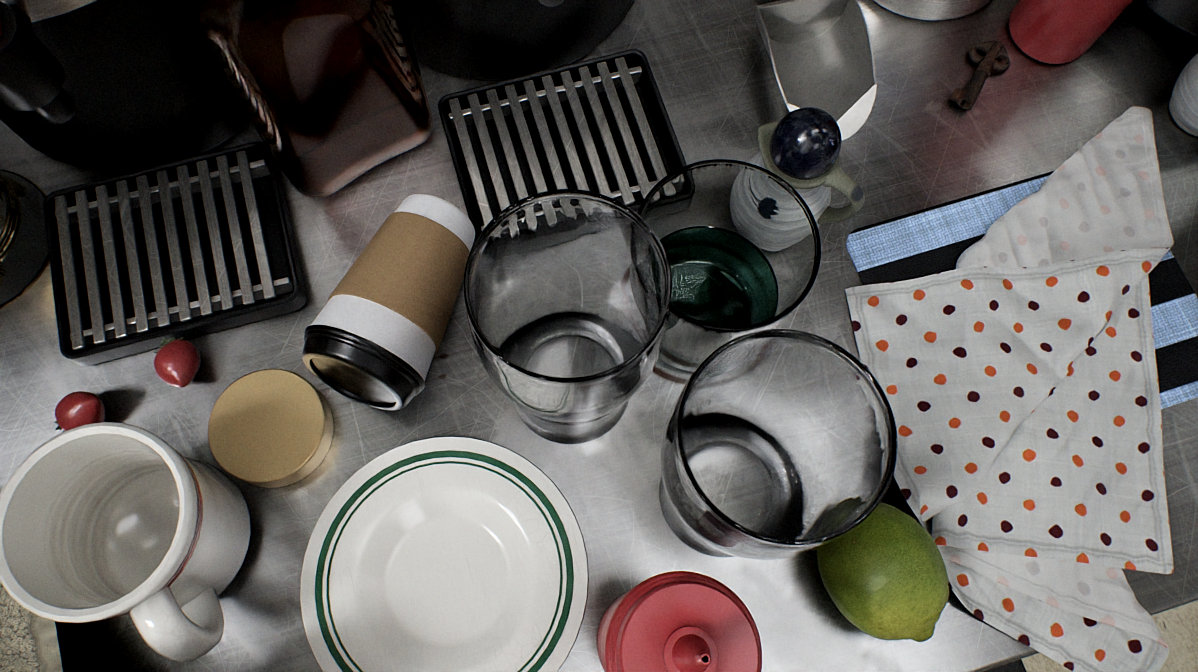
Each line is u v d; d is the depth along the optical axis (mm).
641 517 457
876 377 481
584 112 530
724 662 274
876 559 399
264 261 480
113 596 412
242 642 436
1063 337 480
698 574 298
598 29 530
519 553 439
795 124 414
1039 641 439
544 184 497
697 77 542
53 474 389
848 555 406
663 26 554
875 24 556
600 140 524
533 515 440
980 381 465
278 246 500
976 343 473
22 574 368
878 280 499
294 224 508
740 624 278
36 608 356
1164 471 468
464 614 435
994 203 515
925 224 511
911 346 484
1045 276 494
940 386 470
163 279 478
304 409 455
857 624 410
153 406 473
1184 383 482
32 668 380
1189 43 554
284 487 461
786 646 438
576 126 527
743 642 276
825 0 524
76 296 473
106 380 478
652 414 475
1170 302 497
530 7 479
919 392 473
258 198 510
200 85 476
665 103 536
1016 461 464
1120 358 485
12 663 379
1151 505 461
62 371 479
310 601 425
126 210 489
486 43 503
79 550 416
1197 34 537
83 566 413
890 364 483
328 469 464
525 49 512
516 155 520
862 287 497
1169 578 450
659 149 523
